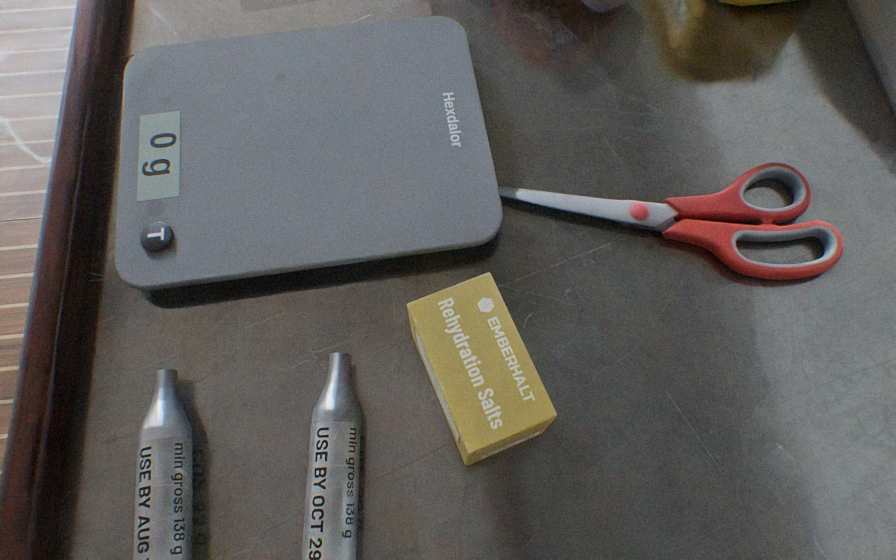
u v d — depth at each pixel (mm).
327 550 290
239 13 440
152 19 437
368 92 395
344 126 385
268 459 329
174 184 367
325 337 354
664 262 374
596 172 397
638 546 316
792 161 402
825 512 323
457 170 375
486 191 370
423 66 403
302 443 332
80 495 321
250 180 370
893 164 402
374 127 385
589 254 375
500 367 297
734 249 366
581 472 329
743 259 364
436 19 417
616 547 316
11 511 297
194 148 377
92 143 383
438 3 446
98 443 330
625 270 372
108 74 412
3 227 1326
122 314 357
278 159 375
